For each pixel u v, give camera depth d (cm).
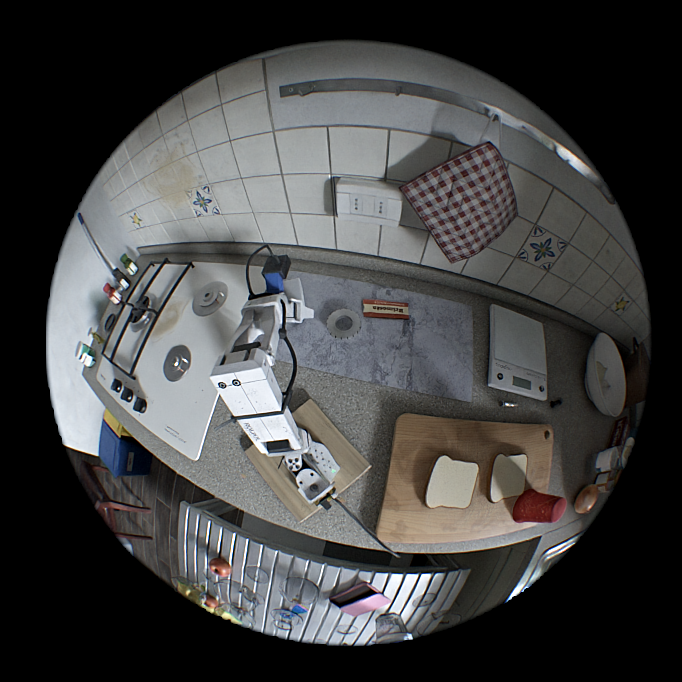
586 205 19.5
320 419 39.5
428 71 12.9
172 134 23.3
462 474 32.4
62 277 39.5
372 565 41.6
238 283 54.8
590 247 25.9
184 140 26.2
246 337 25.6
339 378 43.9
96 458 96.6
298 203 42.8
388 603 29.8
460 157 22.2
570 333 47.1
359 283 53.6
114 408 39.5
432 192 29.2
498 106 14.1
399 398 41.9
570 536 19.8
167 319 50.9
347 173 34.6
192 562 32.5
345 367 44.6
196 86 12.6
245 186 39.8
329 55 12.3
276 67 14.1
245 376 18.5
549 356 44.3
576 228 25.0
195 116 20.9
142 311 49.9
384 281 54.2
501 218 29.6
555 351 44.8
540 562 19.0
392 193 33.2
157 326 50.0
